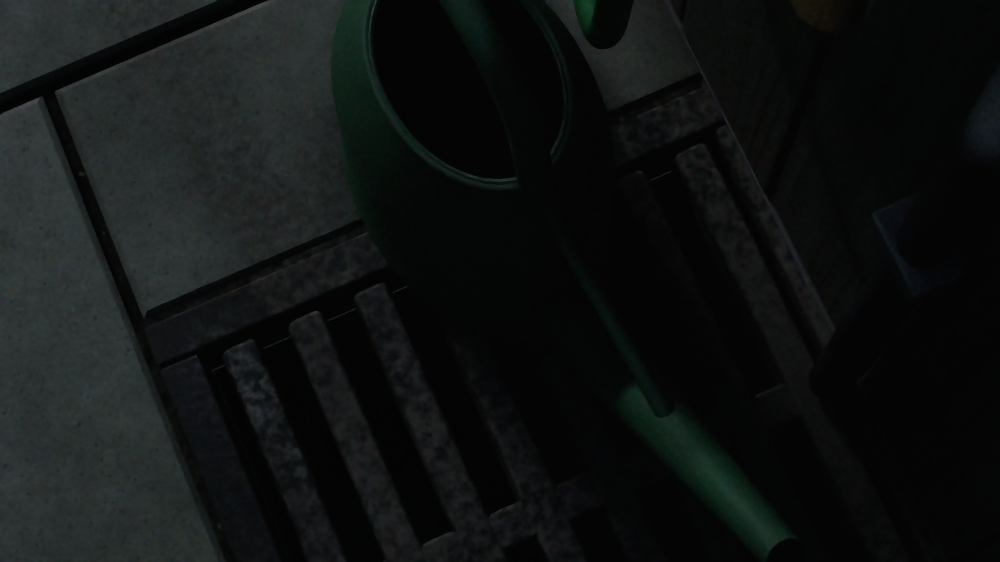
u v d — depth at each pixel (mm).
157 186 1285
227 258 1269
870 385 1194
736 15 1145
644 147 1277
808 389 1225
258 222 1275
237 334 1257
